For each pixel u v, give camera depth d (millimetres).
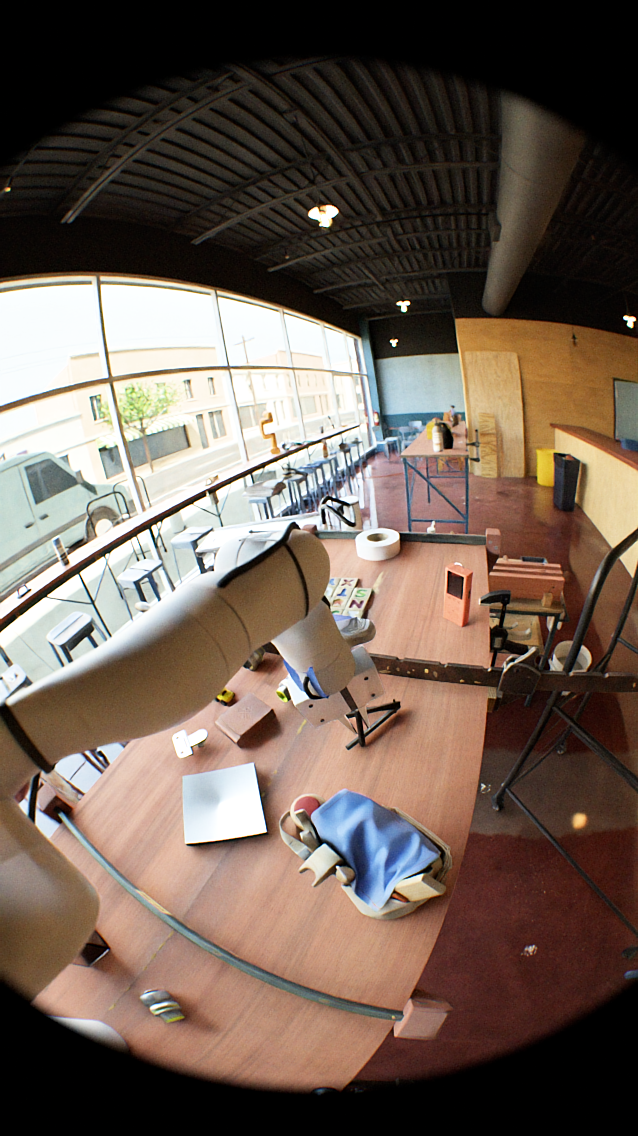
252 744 570
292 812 405
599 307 2996
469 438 5654
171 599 193
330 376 6084
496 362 4635
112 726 133
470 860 929
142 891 289
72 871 69
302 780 490
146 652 153
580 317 3347
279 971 193
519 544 3207
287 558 248
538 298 3563
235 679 735
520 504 4217
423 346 7338
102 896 263
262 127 647
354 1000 142
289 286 4222
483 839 998
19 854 52
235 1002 135
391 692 634
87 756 1629
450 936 631
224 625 193
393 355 7801
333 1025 102
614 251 1213
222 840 386
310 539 272
